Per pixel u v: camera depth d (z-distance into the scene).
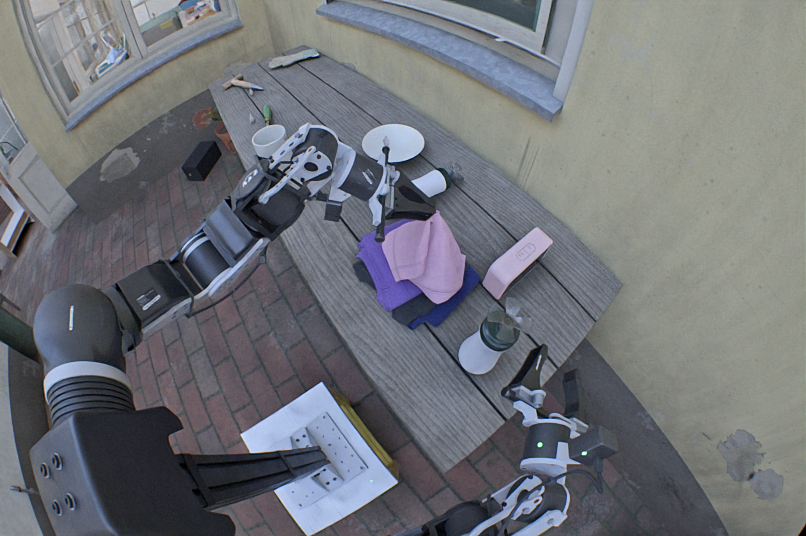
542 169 0.700
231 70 1.919
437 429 0.460
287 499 0.626
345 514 0.610
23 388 0.765
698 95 0.281
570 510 0.857
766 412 0.236
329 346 1.353
